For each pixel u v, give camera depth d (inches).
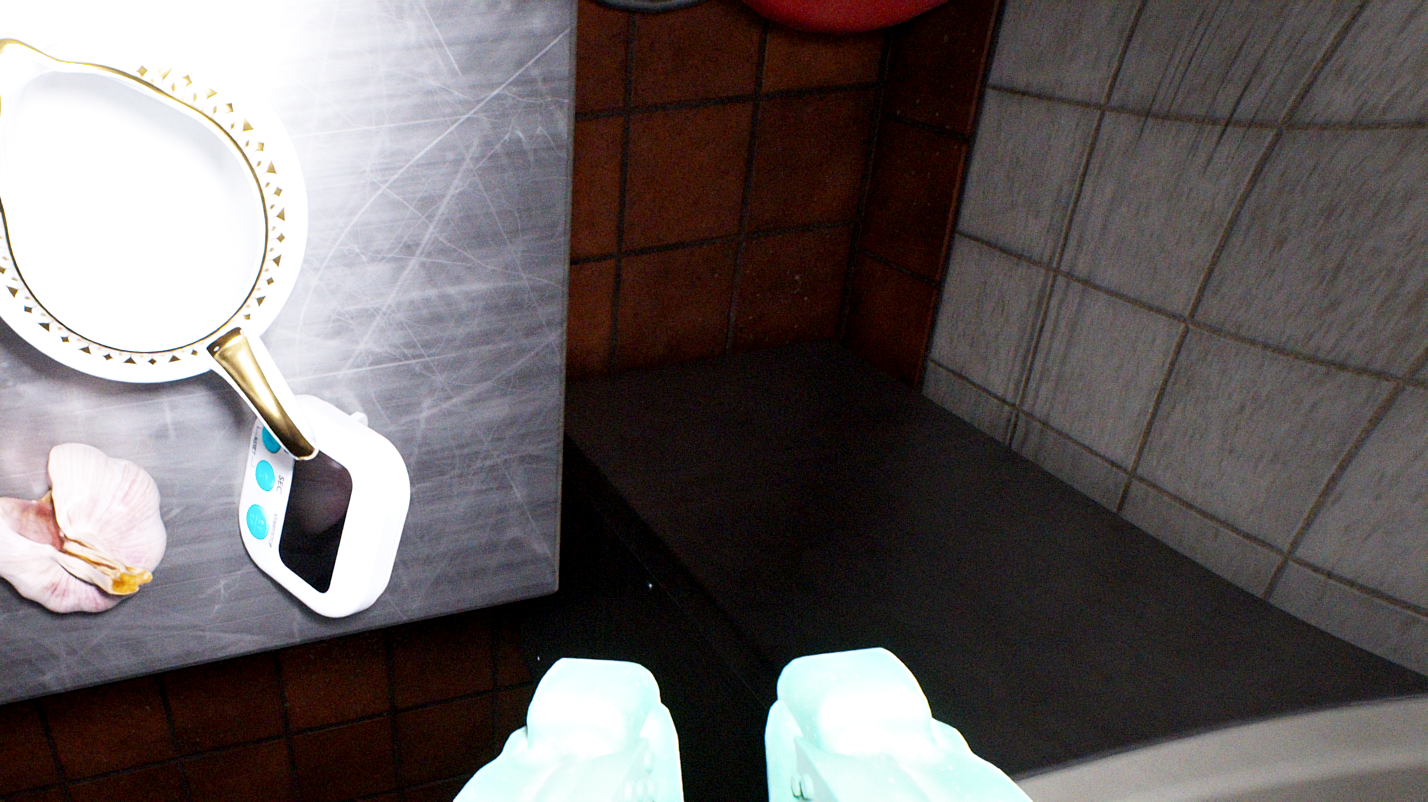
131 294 11.33
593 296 49.90
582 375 52.01
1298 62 32.25
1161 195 36.05
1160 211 36.17
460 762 64.22
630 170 47.10
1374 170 31.02
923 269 47.72
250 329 9.75
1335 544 33.02
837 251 51.77
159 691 55.97
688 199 48.49
